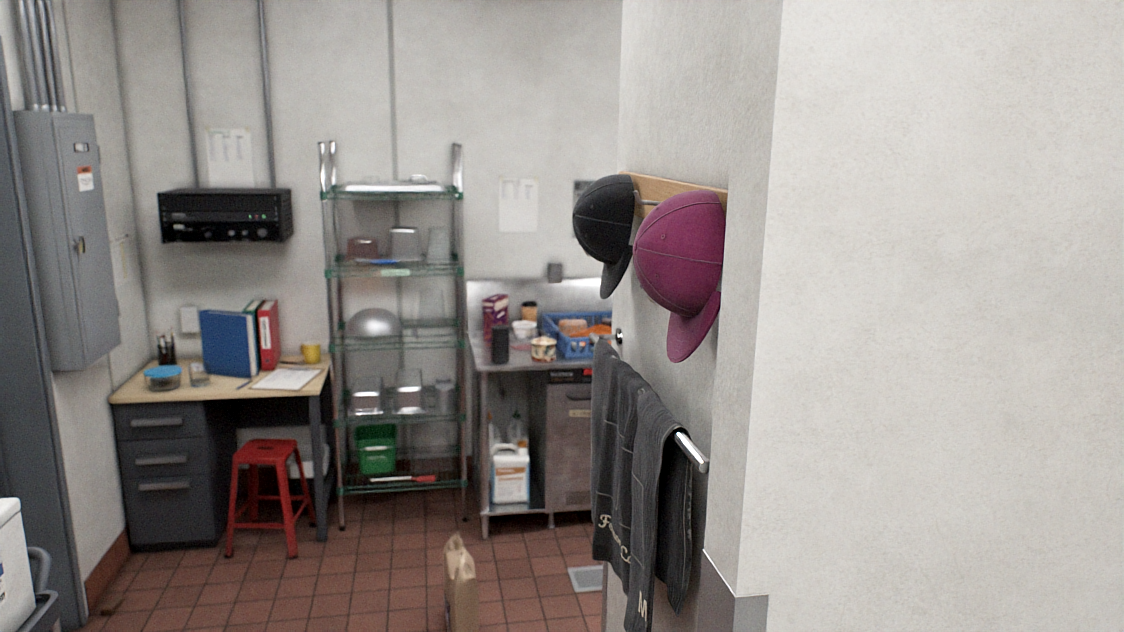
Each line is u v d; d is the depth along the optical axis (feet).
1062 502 2.984
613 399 4.763
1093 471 2.976
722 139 3.574
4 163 8.135
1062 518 3.003
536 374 12.411
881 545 2.877
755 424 2.658
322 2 11.516
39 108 8.491
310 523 12.054
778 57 2.372
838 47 2.396
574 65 12.391
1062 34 2.521
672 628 4.504
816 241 2.537
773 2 2.395
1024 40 2.502
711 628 3.051
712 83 3.677
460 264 11.294
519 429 12.524
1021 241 2.677
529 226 12.867
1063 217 2.685
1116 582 3.133
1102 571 3.105
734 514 2.805
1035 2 2.478
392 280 12.678
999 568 3.005
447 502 12.914
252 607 9.982
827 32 2.378
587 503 12.027
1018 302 2.734
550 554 11.365
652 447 3.897
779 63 2.374
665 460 4.083
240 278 12.238
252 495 11.916
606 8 12.272
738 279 2.715
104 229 9.649
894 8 2.399
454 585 8.912
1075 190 2.668
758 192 2.536
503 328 10.969
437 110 12.175
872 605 2.936
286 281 12.377
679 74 4.133
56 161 8.460
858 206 2.535
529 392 13.292
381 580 10.632
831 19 2.371
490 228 12.767
